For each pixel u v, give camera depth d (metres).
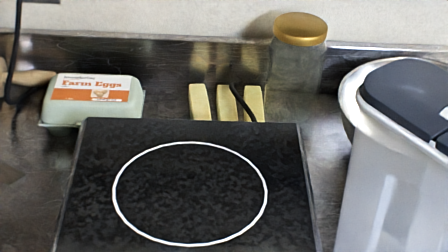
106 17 1.165
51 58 1.173
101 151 0.923
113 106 1.055
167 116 1.156
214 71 1.205
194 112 1.119
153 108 1.171
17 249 0.901
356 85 1.143
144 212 0.838
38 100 1.165
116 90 1.083
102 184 0.872
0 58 1.139
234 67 1.202
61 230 0.805
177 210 0.845
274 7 1.169
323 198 1.024
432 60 1.171
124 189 0.868
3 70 1.150
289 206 0.866
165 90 1.217
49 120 1.058
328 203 1.016
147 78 1.207
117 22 1.172
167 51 1.175
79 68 1.187
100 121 0.975
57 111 1.052
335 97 1.239
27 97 1.169
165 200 0.858
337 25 1.196
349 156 1.108
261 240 0.816
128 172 0.894
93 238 0.799
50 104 1.048
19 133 1.091
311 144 1.125
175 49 1.173
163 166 0.909
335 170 1.077
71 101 1.052
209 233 0.819
